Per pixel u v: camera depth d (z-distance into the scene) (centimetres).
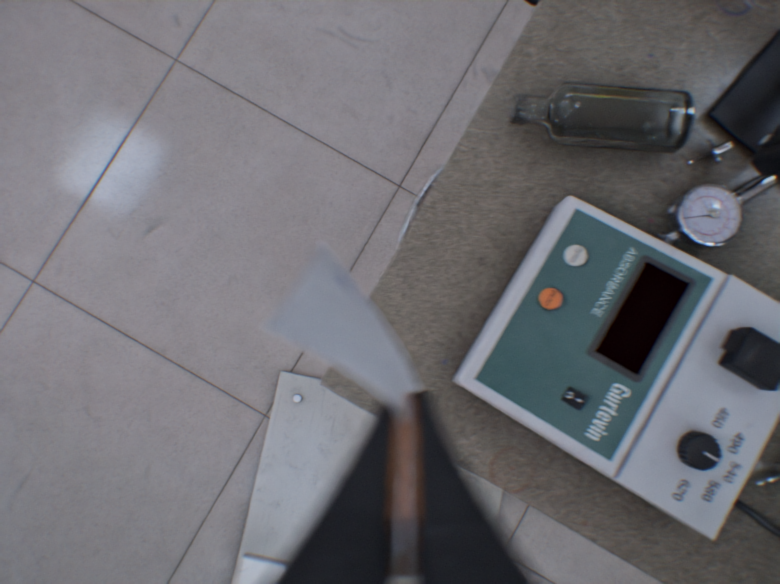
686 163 63.6
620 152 63.6
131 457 141.2
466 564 9.5
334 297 15.6
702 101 64.4
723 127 63.2
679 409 54.0
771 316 55.1
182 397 142.9
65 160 148.0
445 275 61.7
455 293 61.6
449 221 62.3
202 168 148.8
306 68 152.1
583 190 63.0
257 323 145.2
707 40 65.1
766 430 54.0
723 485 53.4
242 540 138.8
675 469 53.4
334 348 13.5
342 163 149.8
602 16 65.1
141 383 143.0
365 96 151.8
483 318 61.4
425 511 10.6
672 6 65.4
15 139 148.2
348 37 153.3
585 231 57.9
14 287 144.5
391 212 148.9
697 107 64.3
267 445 141.1
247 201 148.2
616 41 64.8
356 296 17.3
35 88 149.7
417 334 61.0
